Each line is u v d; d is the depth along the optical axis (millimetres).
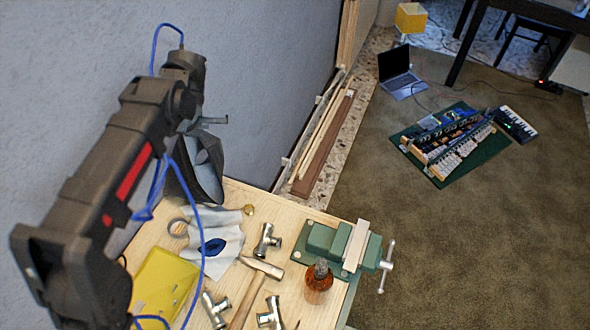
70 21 479
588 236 1748
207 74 900
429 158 2007
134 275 719
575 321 1471
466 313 1514
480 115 2195
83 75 536
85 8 495
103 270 305
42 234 286
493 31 3042
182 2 710
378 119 2271
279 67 1400
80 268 279
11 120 439
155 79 438
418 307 1534
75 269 281
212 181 830
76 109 544
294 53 1525
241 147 1285
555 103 2431
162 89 428
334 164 2047
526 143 2170
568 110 2388
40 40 443
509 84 2543
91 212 310
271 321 665
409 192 1917
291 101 1719
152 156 409
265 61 1242
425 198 1896
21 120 455
